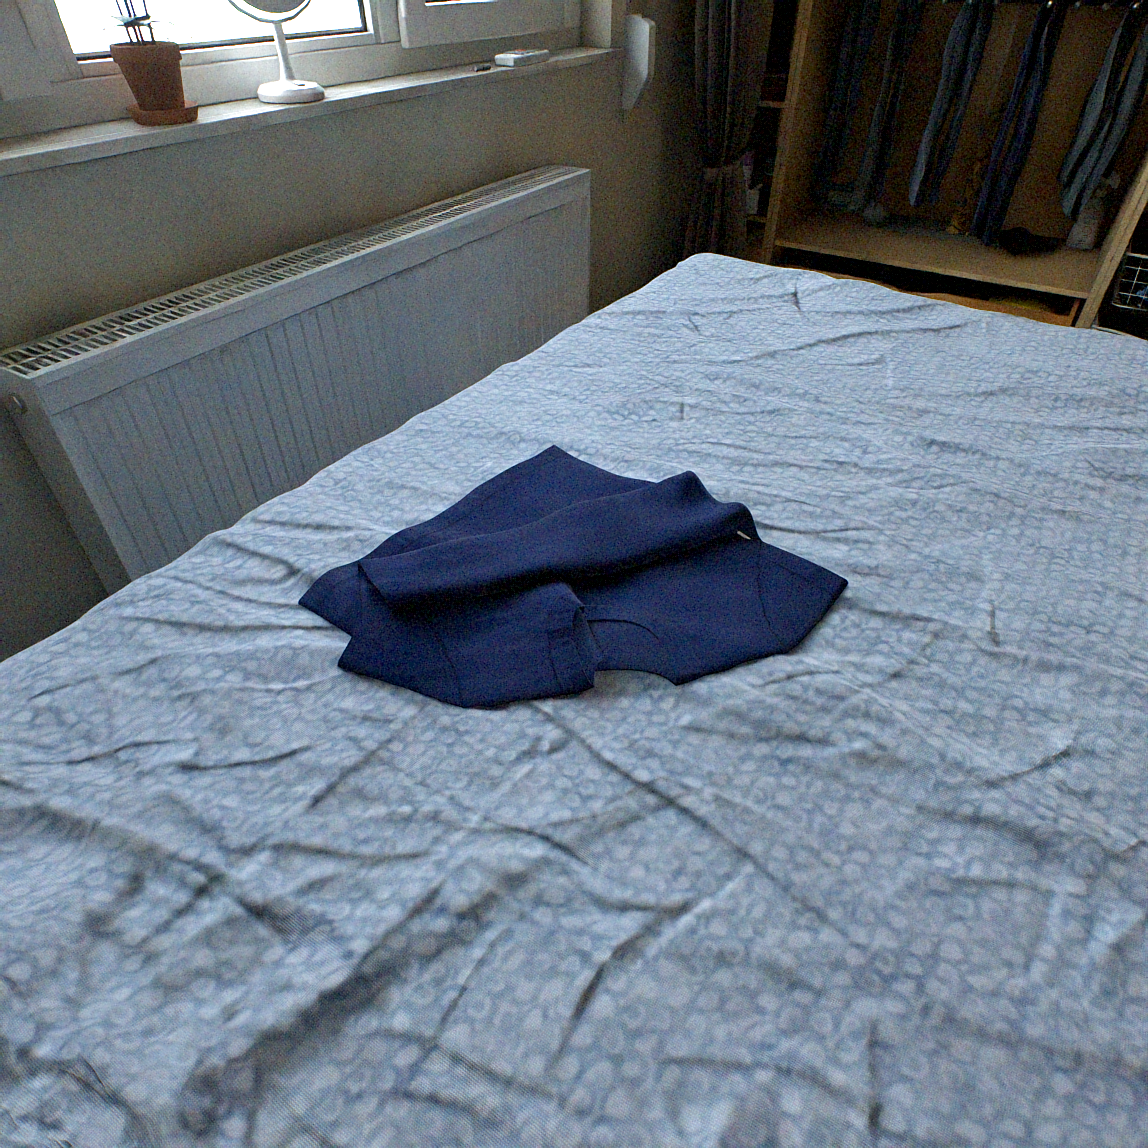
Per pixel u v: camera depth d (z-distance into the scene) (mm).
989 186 2273
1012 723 587
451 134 1494
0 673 617
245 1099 386
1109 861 492
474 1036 414
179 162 1068
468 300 1499
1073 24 2291
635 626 649
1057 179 2341
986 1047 414
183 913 469
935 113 2232
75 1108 359
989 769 544
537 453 899
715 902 477
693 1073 400
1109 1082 403
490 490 816
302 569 709
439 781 547
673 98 2189
